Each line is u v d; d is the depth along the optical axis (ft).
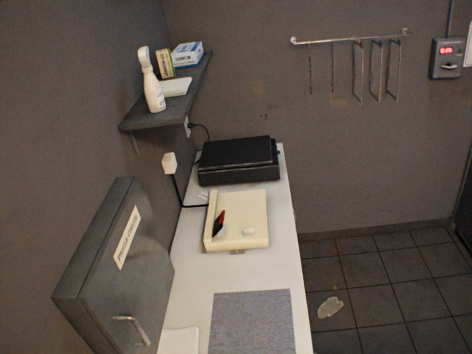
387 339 5.843
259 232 4.467
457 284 6.536
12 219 1.825
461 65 5.779
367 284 6.984
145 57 3.203
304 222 8.030
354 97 6.258
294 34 5.662
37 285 1.963
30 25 2.095
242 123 6.650
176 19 5.576
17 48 1.963
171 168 4.788
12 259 1.784
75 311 2.150
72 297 2.065
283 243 4.455
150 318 3.104
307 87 6.192
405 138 6.692
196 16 5.543
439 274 6.837
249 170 5.569
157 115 3.477
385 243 7.882
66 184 2.425
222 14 5.515
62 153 2.408
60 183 2.350
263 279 3.993
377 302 6.562
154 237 3.497
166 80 4.560
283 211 5.007
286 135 6.764
